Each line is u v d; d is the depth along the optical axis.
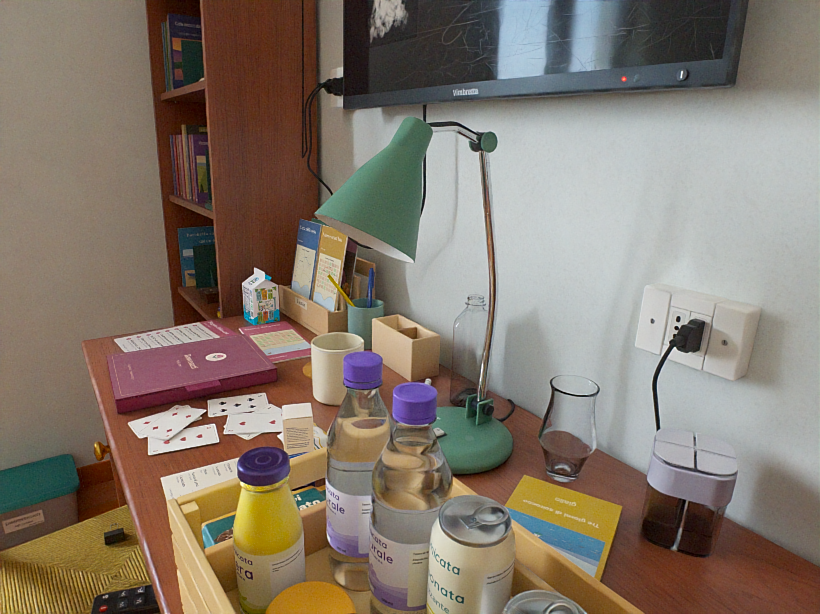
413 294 1.051
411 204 0.525
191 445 0.688
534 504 0.570
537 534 0.525
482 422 0.720
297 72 1.187
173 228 1.649
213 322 1.157
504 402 0.837
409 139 0.535
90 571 0.856
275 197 1.234
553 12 0.609
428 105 0.928
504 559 0.329
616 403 0.702
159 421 0.742
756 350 0.548
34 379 1.591
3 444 1.583
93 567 0.864
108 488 1.758
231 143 1.144
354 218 0.498
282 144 1.210
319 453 0.480
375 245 0.606
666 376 0.637
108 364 0.869
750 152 0.524
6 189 1.431
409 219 0.522
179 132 1.587
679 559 0.516
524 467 0.666
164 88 1.531
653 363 0.649
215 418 0.761
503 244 0.830
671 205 0.601
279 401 0.818
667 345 0.598
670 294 0.586
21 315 1.529
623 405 0.693
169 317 1.785
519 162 0.778
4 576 0.827
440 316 0.990
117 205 1.606
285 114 1.196
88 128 1.509
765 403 0.547
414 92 0.844
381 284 1.144
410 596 0.389
